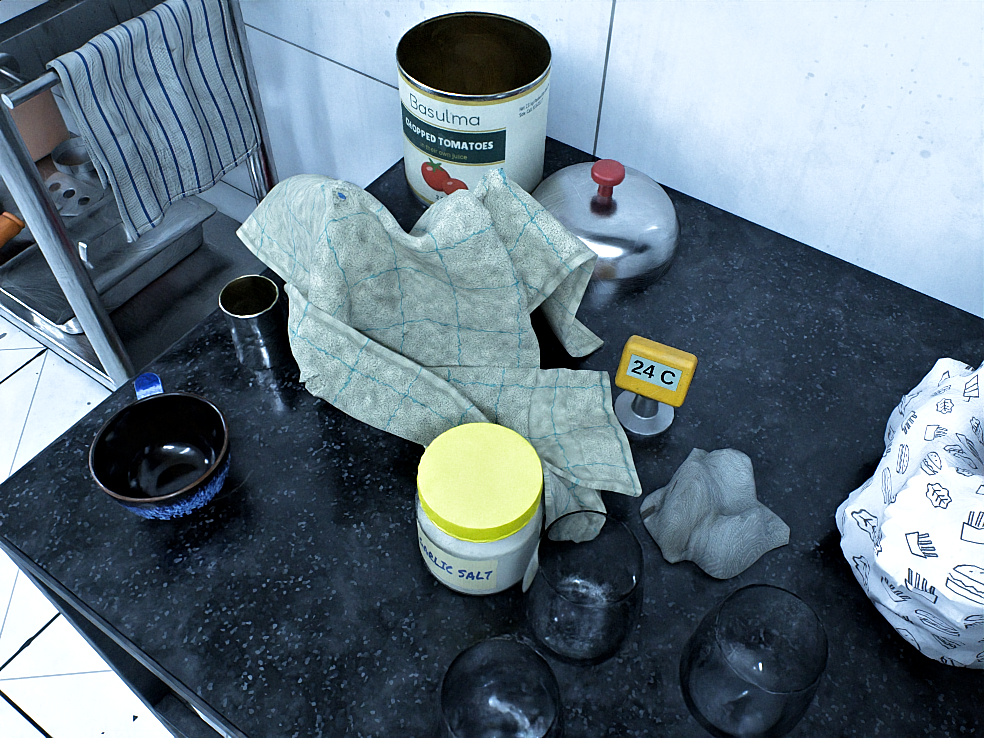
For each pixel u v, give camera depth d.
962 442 0.598
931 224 0.822
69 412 1.525
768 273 0.887
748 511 0.665
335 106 1.226
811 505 0.713
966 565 0.528
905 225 0.838
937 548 0.538
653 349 0.722
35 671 1.235
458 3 0.978
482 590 0.645
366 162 1.270
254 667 0.618
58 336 1.336
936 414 0.620
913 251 0.851
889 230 0.851
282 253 0.766
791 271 0.889
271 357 0.786
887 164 0.808
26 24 0.872
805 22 0.766
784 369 0.805
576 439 0.714
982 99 0.723
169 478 0.708
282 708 0.600
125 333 1.343
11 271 1.335
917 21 0.713
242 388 0.778
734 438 0.754
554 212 0.862
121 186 0.980
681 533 0.675
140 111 0.957
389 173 0.977
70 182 1.543
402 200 0.948
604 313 0.846
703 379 0.796
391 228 0.621
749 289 0.871
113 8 0.936
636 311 0.849
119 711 1.203
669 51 0.863
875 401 0.784
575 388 0.761
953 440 0.595
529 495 0.593
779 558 0.682
